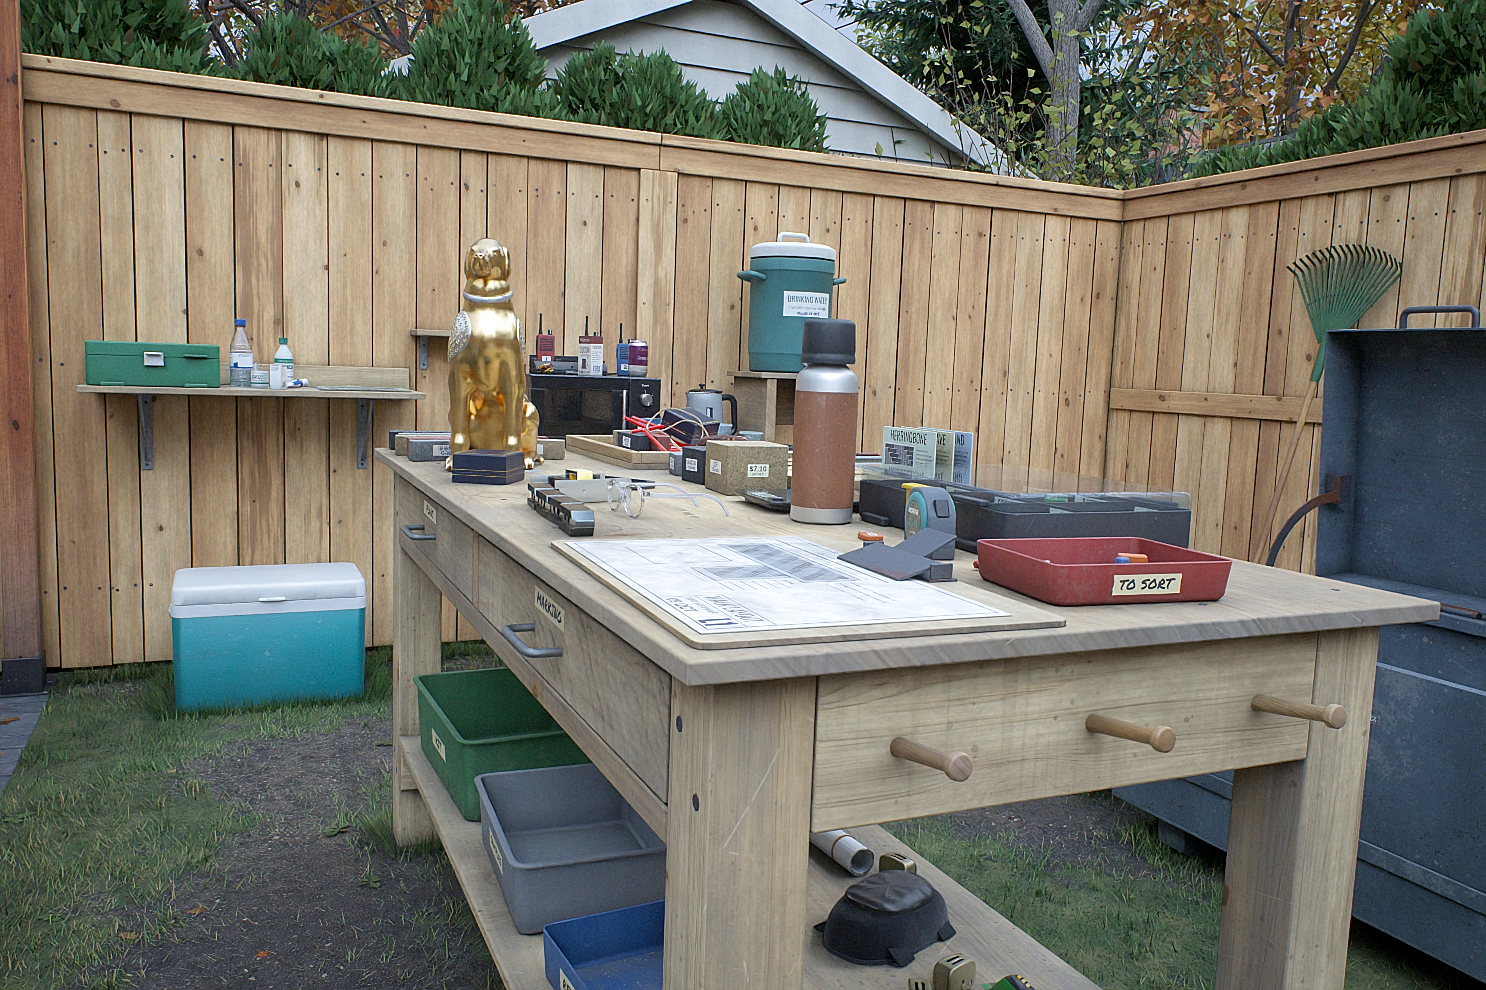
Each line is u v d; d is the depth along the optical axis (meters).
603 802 1.995
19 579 3.379
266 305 3.672
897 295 4.627
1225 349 4.543
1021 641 0.921
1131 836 2.660
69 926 2.074
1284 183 4.262
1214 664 1.062
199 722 3.212
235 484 3.699
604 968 1.525
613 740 1.072
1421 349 2.707
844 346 1.498
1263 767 1.179
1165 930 2.203
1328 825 1.155
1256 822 1.188
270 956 1.999
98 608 3.579
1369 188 3.967
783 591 1.024
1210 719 1.069
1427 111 4.728
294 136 3.648
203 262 3.585
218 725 3.196
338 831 2.525
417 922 2.135
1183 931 2.208
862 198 4.510
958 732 0.950
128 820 2.539
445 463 2.089
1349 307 3.986
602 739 1.113
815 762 0.897
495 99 4.914
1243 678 1.080
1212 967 2.077
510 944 1.586
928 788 0.944
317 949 2.024
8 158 3.244
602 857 1.621
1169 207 4.778
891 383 4.665
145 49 4.231
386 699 3.482
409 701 2.427
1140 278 4.958
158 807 2.600
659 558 1.171
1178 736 1.054
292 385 3.538
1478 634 2.484
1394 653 2.689
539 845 1.900
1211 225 4.600
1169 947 2.145
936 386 4.757
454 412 2.018
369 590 3.912
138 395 3.287
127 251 3.496
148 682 3.574
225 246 3.604
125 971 1.934
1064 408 5.047
